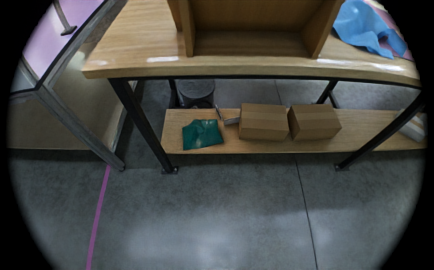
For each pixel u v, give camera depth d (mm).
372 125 1150
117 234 1005
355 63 479
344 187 1149
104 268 904
